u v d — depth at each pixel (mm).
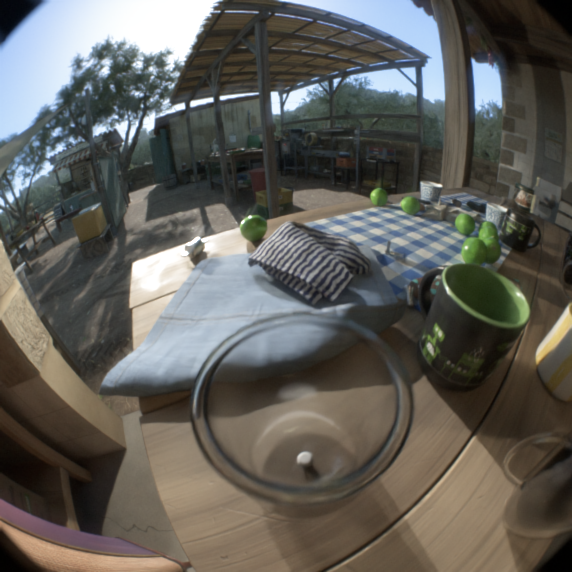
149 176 9737
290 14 1210
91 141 2284
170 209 4129
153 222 3521
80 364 1106
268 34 1695
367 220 536
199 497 116
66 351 968
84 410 575
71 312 1572
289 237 339
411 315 264
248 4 988
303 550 84
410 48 1904
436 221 538
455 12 428
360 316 218
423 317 239
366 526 94
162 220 3535
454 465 116
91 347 1240
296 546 87
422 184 683
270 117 1842
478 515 71
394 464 131
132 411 901
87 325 1429
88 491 479
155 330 261
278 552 83
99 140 5921
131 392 175
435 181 3241
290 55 2667
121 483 578
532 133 1411
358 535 89
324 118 4575
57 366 522
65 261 2673
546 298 252
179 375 187
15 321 347
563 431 83
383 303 281
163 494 112
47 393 429
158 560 245
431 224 518
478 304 195
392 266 357
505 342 122
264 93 1680
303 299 291
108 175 3263
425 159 3234
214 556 76
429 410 163
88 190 6756
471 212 634
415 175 3420
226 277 351
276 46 2259
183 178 7113
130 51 2349
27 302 436
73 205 6601
